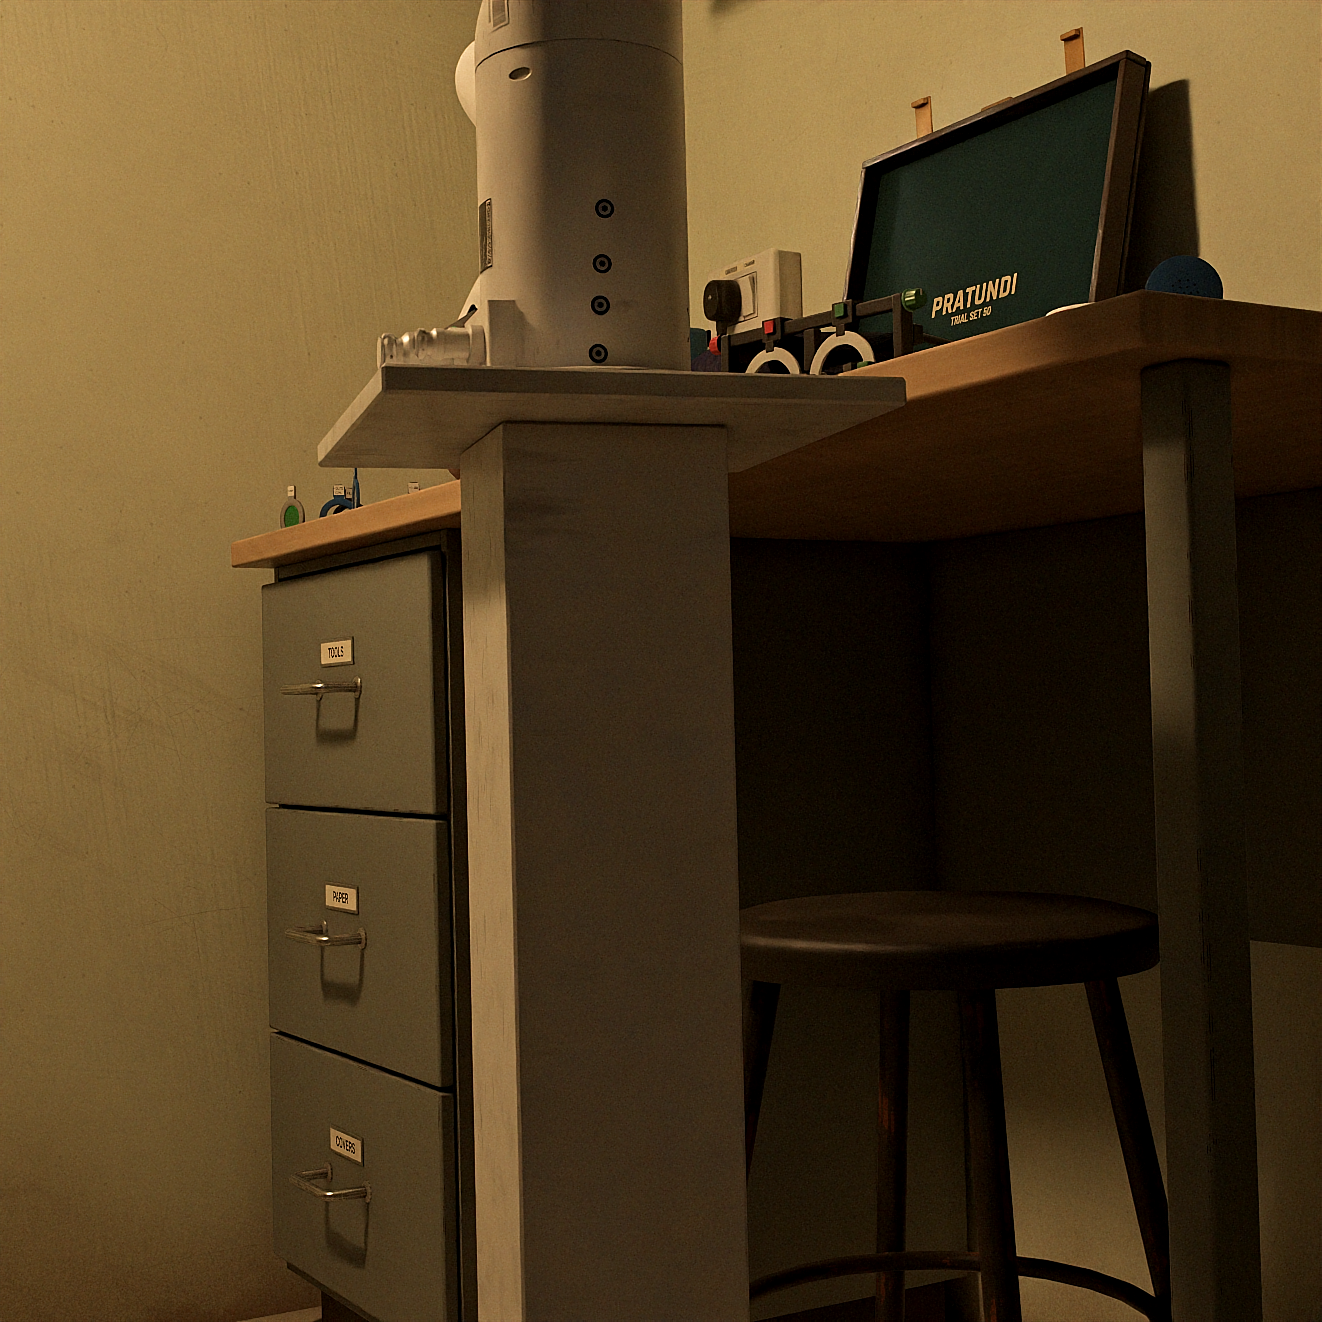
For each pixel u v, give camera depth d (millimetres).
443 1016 1554
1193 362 890
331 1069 1747
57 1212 1841
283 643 1848
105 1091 1869
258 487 1971
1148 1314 1287
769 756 1719
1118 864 1605
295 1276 1957
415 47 2079
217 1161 1921
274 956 1872
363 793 1681
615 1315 828
